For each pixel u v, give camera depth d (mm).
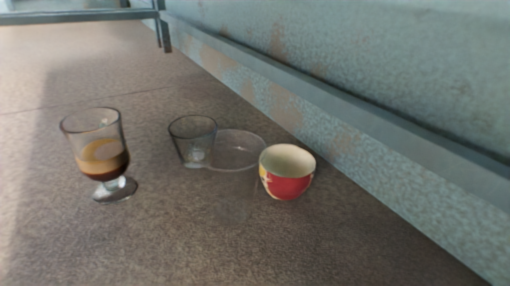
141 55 1130
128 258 338
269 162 459
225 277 320
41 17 906
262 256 345
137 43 1309
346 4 394
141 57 1104
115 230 373
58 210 401
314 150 551
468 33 276
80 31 1520
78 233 368
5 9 1748
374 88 390
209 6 814
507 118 267
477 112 288
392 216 407
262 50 622
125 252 345
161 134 593
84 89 801
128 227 378
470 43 277
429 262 343
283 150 458
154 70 967
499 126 274
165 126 624
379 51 368
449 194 336
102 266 328
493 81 269
